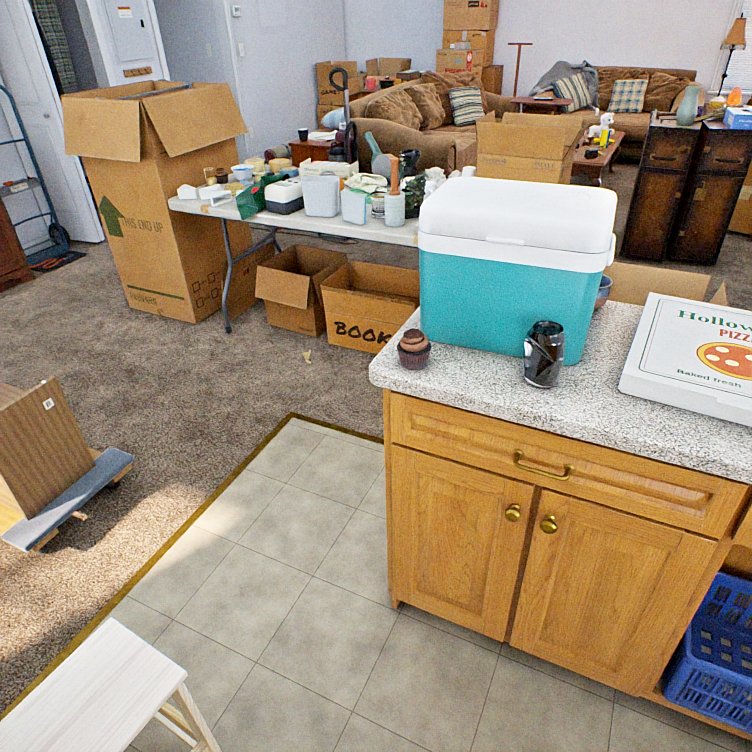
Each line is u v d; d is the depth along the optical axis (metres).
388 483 1.306
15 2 3.300
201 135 2.714
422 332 1.059
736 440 0.885
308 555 1.802
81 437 1.890
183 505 2.005
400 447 1.191
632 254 3.670
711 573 1.032
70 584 1.735
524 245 0.973
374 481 2.071
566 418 0.943
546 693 1.427
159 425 2.384
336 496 2.013
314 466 2.145
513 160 2.269
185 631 1.593
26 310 3.315
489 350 1.119
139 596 1.691
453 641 1.550
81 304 3.363
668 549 1.021
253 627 1.599
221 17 5.262
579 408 0.964
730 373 0.964
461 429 1.094
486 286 1.040
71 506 1.819
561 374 1.050
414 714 1.394
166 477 2.118
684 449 0.874
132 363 2.798
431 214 1.004
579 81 5.794
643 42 5.882
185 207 2.568
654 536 1.019
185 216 2.846
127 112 2.485
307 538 1.859
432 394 1.040
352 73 6.880
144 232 2.891
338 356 2.803
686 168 3.263
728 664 1.333
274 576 1.739
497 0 6.130
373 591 1.687
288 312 2.960
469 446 1.110
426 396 1.049
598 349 1.120
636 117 5.605
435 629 1.581
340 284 2.901
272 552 1.815
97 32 4.125
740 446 0.874
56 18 4.225
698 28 5.622
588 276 0.956
